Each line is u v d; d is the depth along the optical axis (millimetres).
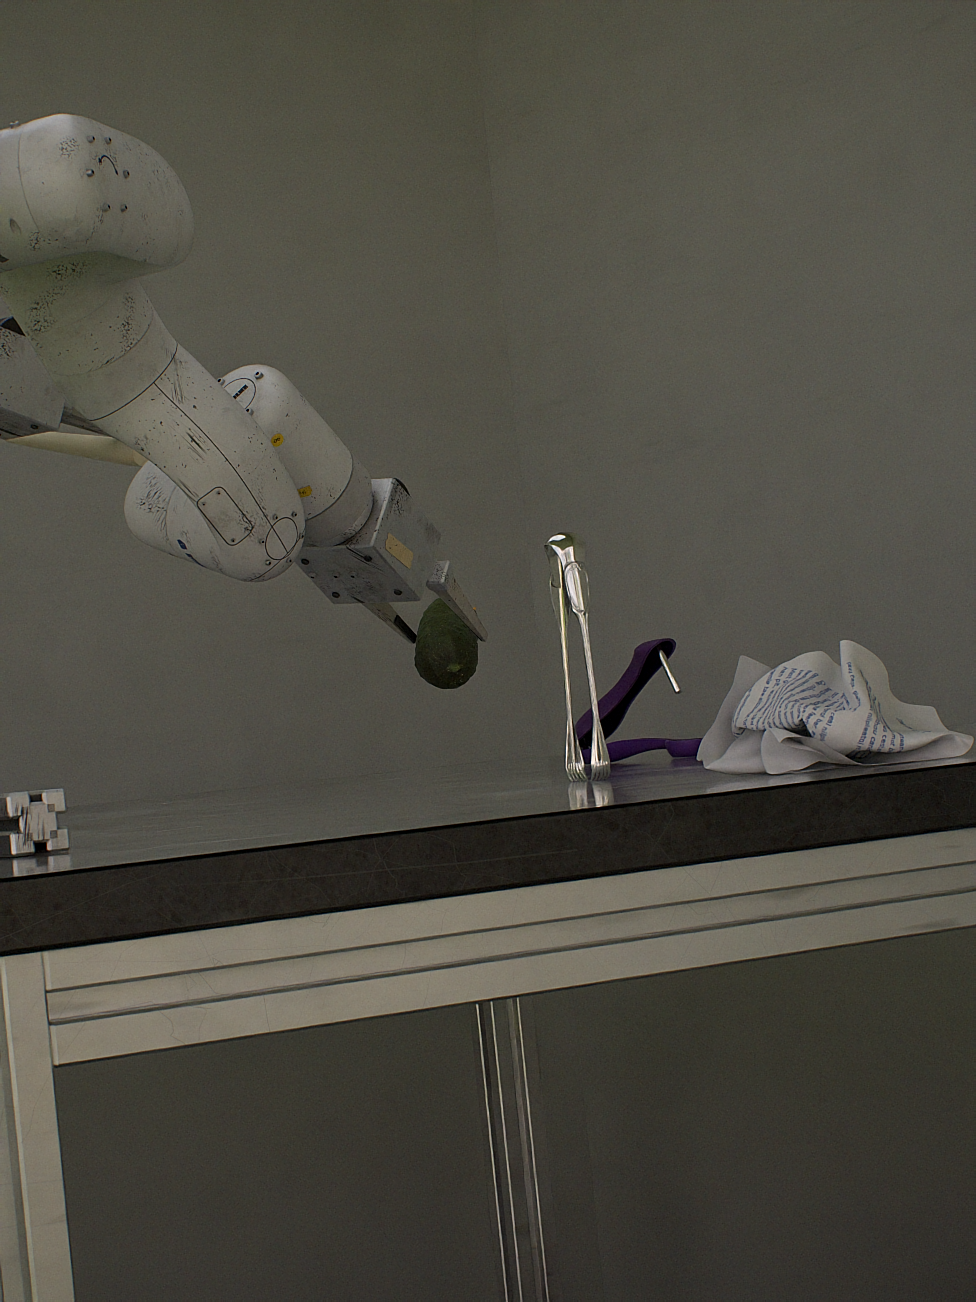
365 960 1309
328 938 1290
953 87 2687
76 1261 3094
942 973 2800
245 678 3227
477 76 3412
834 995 2953
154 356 2073
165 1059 3155
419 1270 3277
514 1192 3057
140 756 3165
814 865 1411
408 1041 3289
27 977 1224
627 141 3157
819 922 1411
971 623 2723
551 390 3330
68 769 3126
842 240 2847
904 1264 2887
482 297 3395
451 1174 3303
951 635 2750
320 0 3324
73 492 3149
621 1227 3339
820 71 2856
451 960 1329
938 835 1447
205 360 3230
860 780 1415
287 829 1475
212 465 2086
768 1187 3079
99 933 1230
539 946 1351
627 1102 3307
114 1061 3128
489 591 3374
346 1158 3245
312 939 1286
